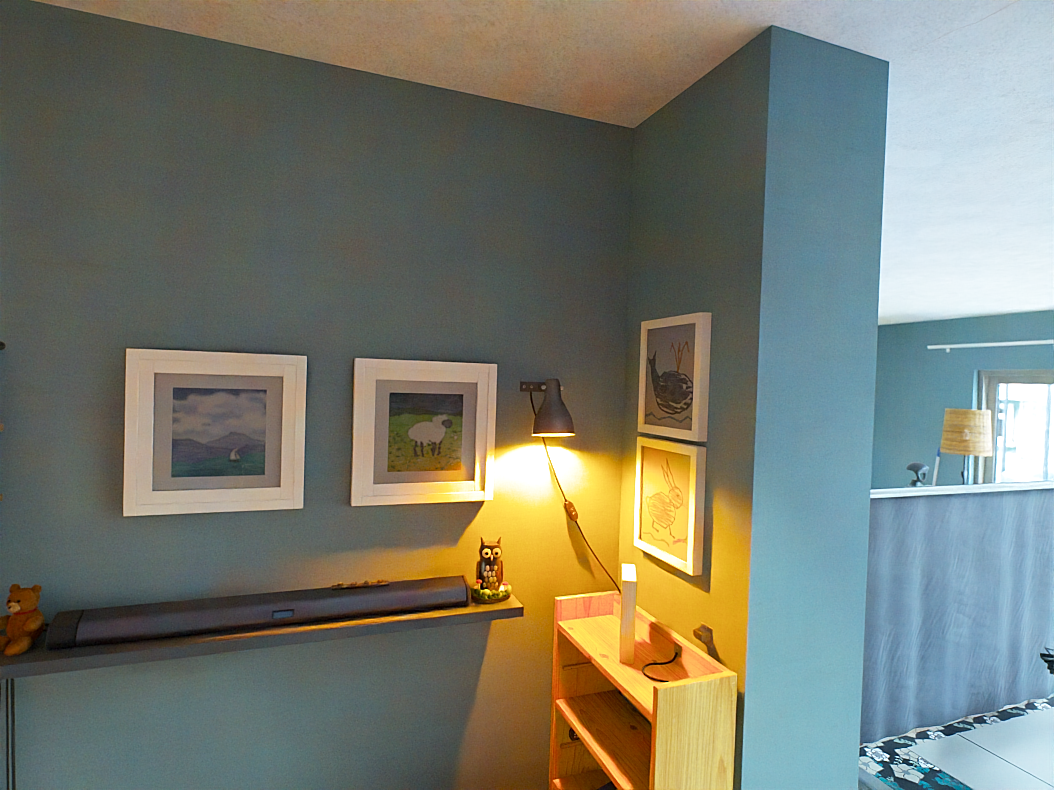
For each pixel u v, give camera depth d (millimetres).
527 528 1622
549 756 1667
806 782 1295
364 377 1420
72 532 1248
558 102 1560
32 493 1222
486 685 1593
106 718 1281
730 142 1308
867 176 1306
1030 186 2068
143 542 1296
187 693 1335
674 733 1165
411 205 1482
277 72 1363
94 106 1240
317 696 1437
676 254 1491
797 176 1235
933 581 1802
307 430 1410
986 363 5371
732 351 1287
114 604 1280
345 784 1467
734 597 1263
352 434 1437
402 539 1499
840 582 1314
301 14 1215
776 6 1142
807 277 1253
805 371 1259
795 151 1231
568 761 1635
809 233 1251
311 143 1394
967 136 1686
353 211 1433
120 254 1264
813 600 1287
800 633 1276
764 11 1158
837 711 1322
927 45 1253
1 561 1207
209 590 1345
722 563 1301
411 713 1521
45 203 1215
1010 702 1959
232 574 1361
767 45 1209
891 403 6233
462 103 1521
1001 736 1770
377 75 1443
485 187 1550
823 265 1268
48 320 1223
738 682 1245
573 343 1655
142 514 1259
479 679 1585
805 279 1251
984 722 1848
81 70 1230
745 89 1267
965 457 5339
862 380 1319
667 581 1495
